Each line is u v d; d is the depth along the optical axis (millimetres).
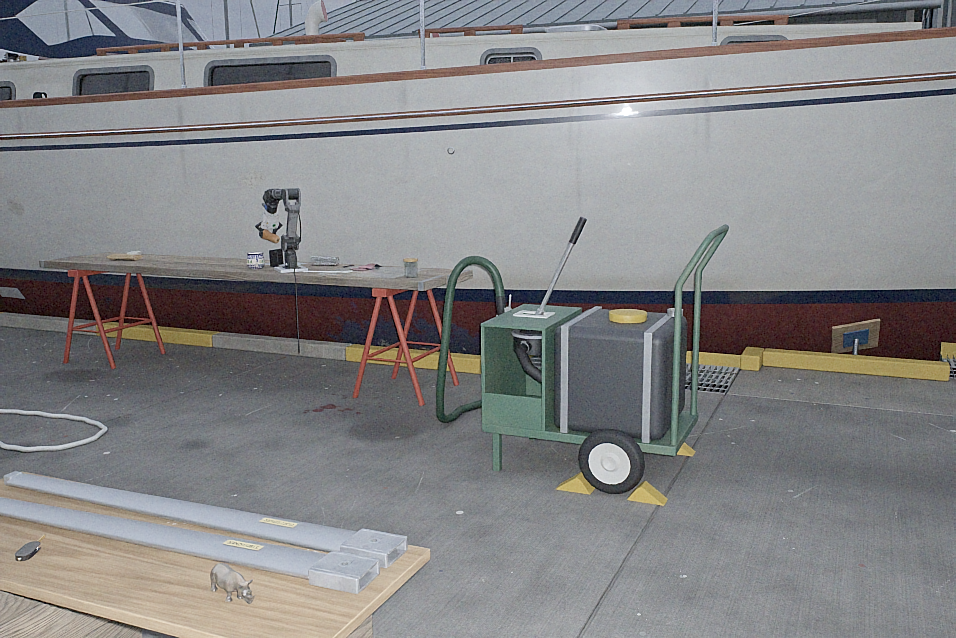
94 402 4666
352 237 5472
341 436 4072
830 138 4820
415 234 5358
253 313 6121
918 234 5062
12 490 2267
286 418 4353
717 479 3500
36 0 7608
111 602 1698
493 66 4973
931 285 5282
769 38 5342
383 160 5247
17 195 6308
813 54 4716
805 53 4718
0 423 4319
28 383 5064
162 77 6452
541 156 5030
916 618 2460
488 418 3568
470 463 3706
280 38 6249
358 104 5218
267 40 6287
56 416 4381
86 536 1991
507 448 3886
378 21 16054
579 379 3392
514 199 5138
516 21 14113
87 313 6782
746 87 4767
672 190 4986
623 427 3355
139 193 5886
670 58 4791
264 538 1944
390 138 5204
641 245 5154
